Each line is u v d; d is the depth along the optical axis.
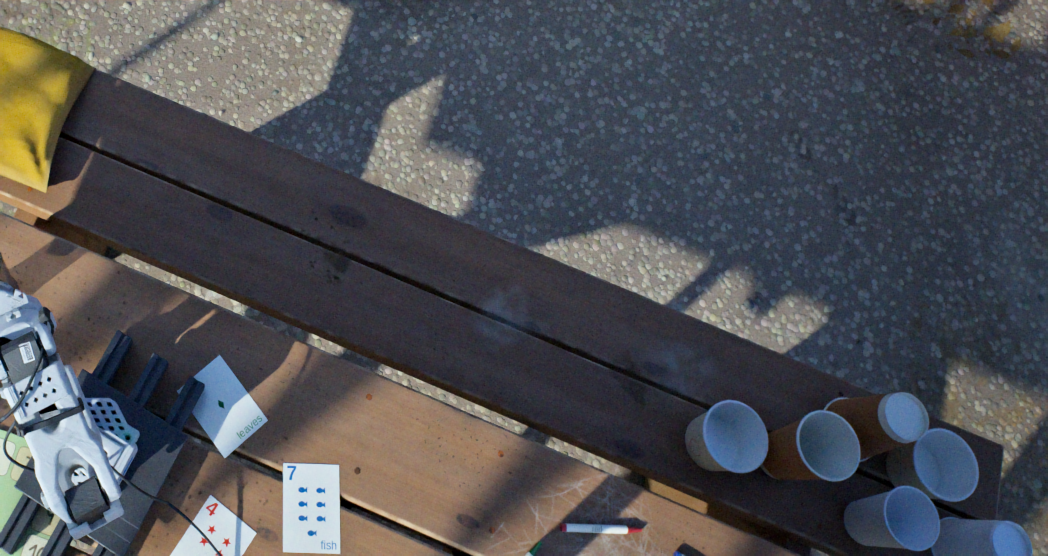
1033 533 1.760
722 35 2.036
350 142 1.913
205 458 0.979
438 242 1.387
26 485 0.932
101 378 0.977
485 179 1.906
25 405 0.736
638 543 0.979
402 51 1.980
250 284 1.352
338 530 0.965
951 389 1.833
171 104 1.427
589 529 0.972
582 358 1.348
